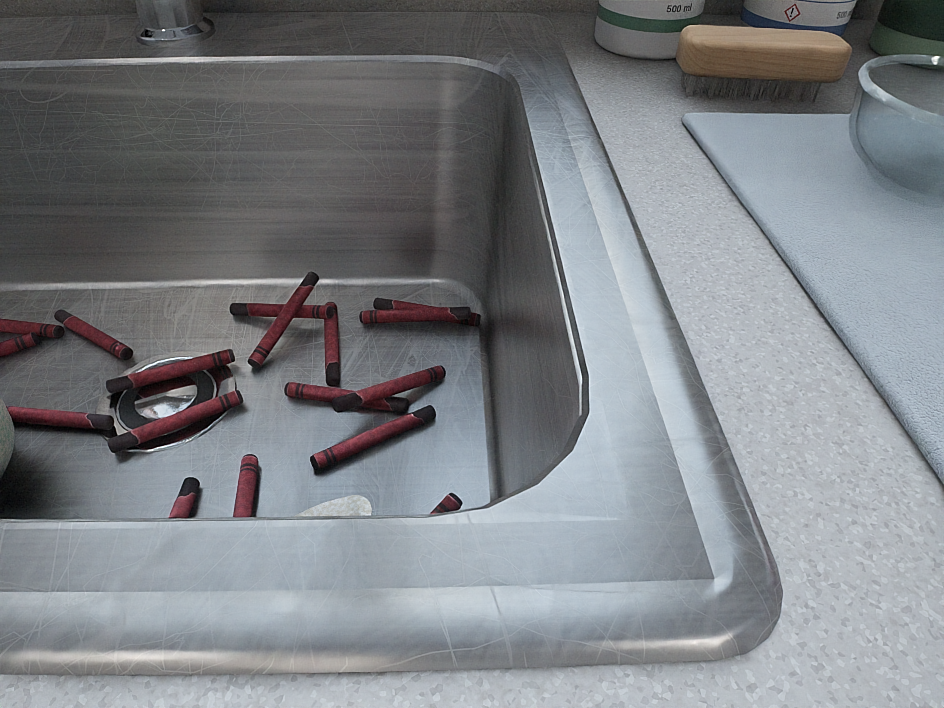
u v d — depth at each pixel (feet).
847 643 0.464
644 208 0.910
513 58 1.332
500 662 0.449
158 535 0.512
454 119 1.414
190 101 1.372
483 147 1.412
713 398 0.643
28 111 1.369
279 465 1.253
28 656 0.437
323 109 1.396
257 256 1.629
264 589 0.481
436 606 0.469
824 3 1.263
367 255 1.640
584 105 1.148
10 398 1.368
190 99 1.369
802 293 0.772
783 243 0.820
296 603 0.470
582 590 0.483
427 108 1.403
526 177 1.042
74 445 1.279
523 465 0.970
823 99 1.228
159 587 0.480
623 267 0.786
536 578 0.492
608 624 0.461
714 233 0.866
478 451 1.286
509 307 1.184
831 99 1.229
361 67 1.342
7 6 1.552
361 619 0.461
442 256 1.643
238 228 1.576
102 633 0.448
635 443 0.590
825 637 0.467
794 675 0.447
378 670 0.446
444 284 1.678
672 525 0.527
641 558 0.505
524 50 1.370
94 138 1.415
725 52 1.129
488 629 0.457
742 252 0.834
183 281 1.663
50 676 0.438
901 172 0.970
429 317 1.527
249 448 1.282
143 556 0.499
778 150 1.013
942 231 0.847
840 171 0.966
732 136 1.047
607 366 0.663
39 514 1.160
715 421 0.606
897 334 0.690
